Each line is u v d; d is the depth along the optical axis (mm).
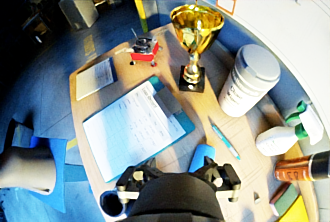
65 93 1571
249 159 317
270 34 216
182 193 74
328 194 106
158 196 74
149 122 395
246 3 221
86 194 1037
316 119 127
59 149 460
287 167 227
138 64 497
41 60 2166
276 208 213
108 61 521
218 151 341
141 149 367
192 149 354
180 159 348
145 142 373
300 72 182
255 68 201
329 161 94
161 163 351
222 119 374
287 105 270
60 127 1371
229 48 407
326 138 146
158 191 81
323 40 89
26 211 912
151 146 367
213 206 67
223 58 430
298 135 171
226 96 328
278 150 239
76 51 1928
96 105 451
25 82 2002
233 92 288
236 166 317
